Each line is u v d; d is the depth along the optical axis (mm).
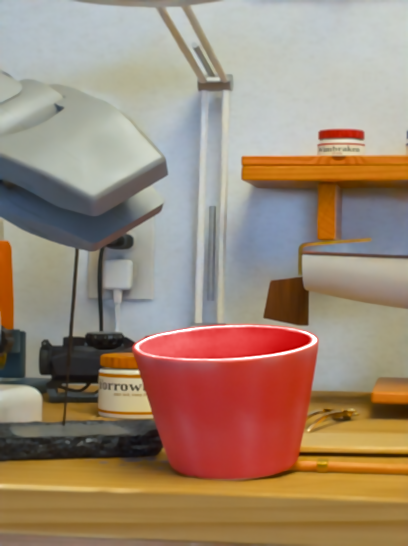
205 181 1329
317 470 787
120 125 755
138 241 1368
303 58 1347
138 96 1375
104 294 1374
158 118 1371
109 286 1353
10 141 742
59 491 731
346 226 1339
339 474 782
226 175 1324
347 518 705
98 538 755
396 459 846
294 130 1348
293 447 769
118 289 1354
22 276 1394
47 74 1391
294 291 1144
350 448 852
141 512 723
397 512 700
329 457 853
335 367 1339
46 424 905
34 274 1392
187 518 719
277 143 1351
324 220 1252
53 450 831
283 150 1350
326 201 1252
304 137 1346
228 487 733
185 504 719
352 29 1339
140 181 742
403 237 1329
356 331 1336
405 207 1329
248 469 754
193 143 1365
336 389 1339
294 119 1348
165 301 1369
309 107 1346
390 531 701
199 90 1337
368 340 1334
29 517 733
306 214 1345
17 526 734
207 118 1335
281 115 1350
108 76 1380
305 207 1346
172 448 767
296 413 758
